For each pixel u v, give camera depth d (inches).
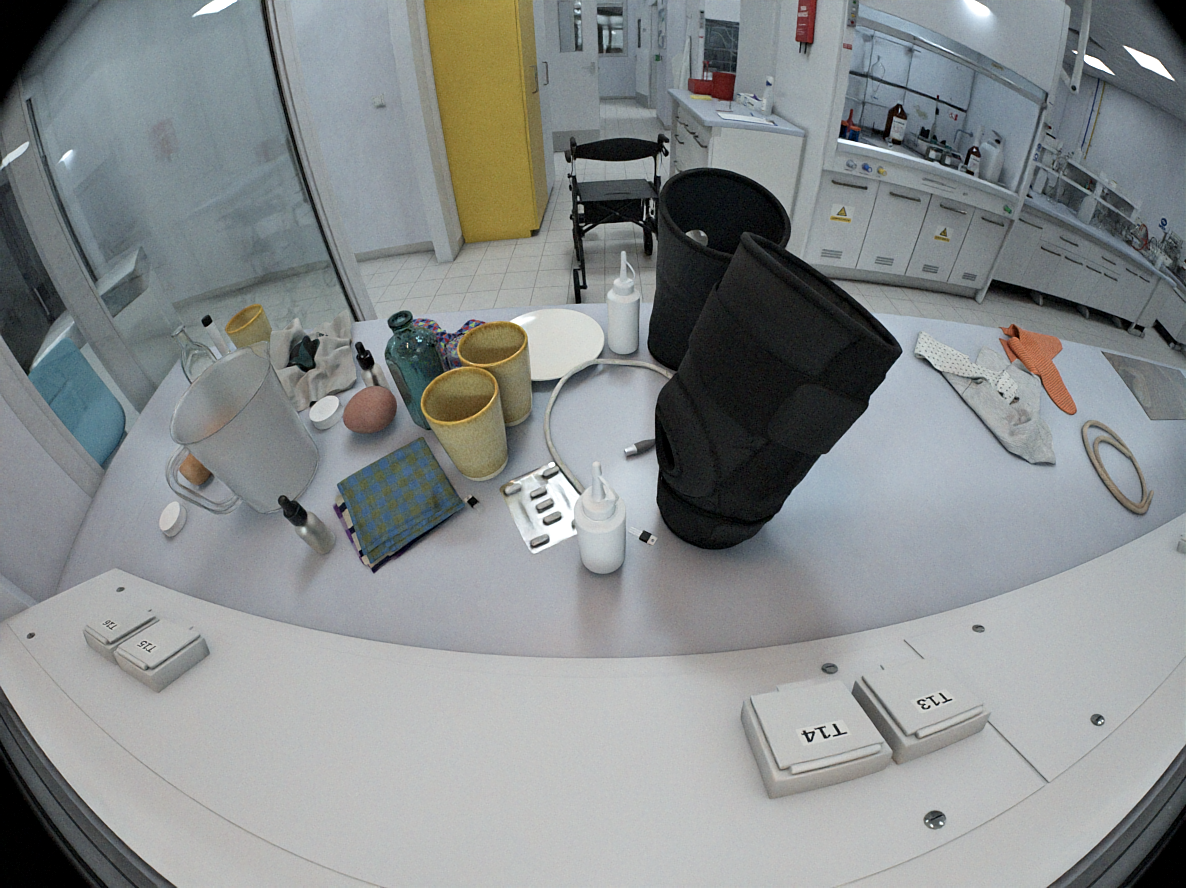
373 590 15.67
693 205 19.98
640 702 11.58
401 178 94.51
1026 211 77.54
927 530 16.74
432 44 70.24
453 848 6.07
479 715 10.77
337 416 21.69
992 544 15.83
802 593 15.46
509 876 5.55
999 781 5.46
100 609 10.07
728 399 11.28
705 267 17.11
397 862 5.36
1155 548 11.80
